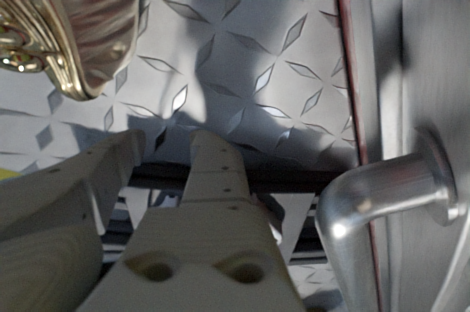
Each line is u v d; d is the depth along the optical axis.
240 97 0.225
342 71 0.230
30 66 0.092
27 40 0.090
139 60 0.192
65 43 0.102
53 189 0.056
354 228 0.121
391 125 0.161
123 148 0.083
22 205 0.052
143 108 0.214
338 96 0.243
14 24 0.090
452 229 0.120
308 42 0.210
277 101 0.234
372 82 0.149
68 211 0.056
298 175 0.278
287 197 0.248
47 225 0.052
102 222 0.066
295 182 0.276
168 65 0.199
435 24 0.093
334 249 0.131
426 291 0.188
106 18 0.123
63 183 0.058
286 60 0.214
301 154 0.275
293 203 0.255
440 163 0.109
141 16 0.175
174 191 0.218
